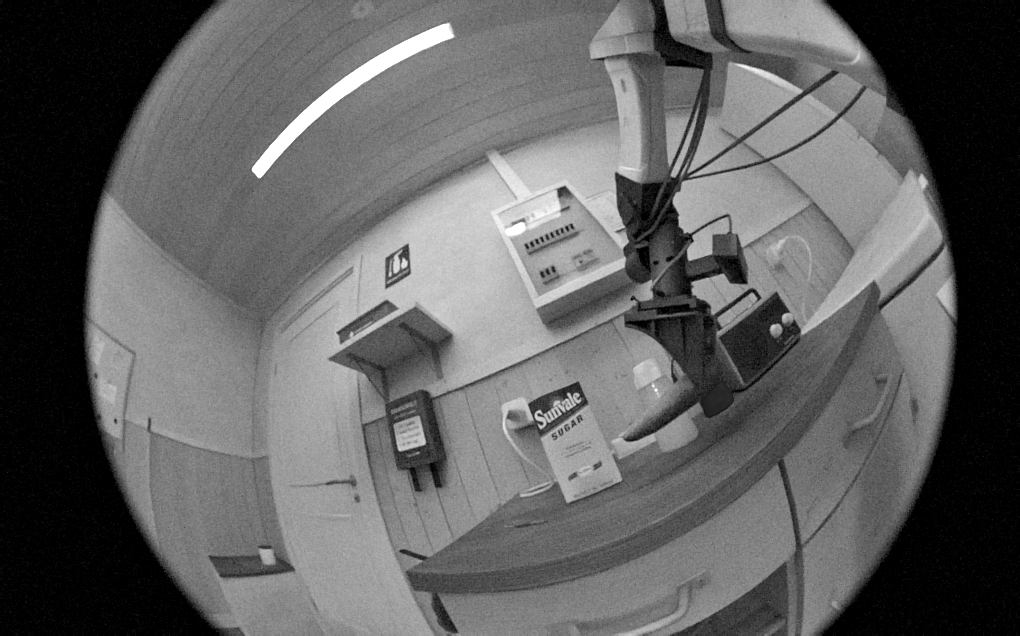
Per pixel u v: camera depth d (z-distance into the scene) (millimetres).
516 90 960
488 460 602
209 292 851
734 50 69
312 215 1066
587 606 113
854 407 86
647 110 201
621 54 150
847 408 92
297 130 617
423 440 616
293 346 1099
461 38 639
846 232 424
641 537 130
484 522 325
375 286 1037
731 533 107
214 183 490
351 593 417
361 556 510
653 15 84
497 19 586
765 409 190
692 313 223
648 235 311
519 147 1237
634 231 309
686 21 71
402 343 731
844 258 438
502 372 703
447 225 1069
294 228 1054
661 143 230
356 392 793
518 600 129
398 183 1191
